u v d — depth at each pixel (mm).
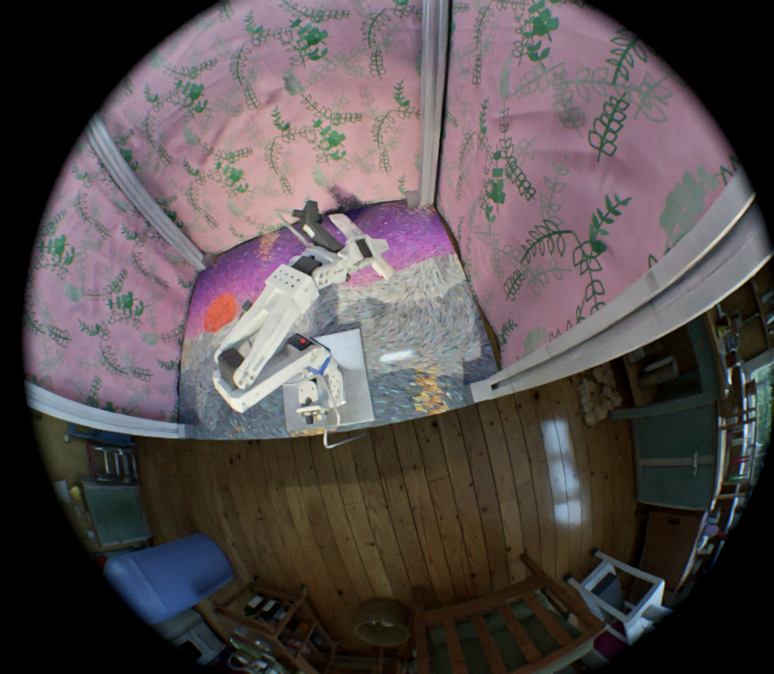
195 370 426
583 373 1107
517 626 250
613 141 73
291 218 573
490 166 267
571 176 142
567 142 120
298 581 689
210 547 640
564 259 207
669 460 501
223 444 990
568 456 942
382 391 412
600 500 798
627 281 120
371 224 563
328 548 806
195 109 134
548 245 224
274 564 723
